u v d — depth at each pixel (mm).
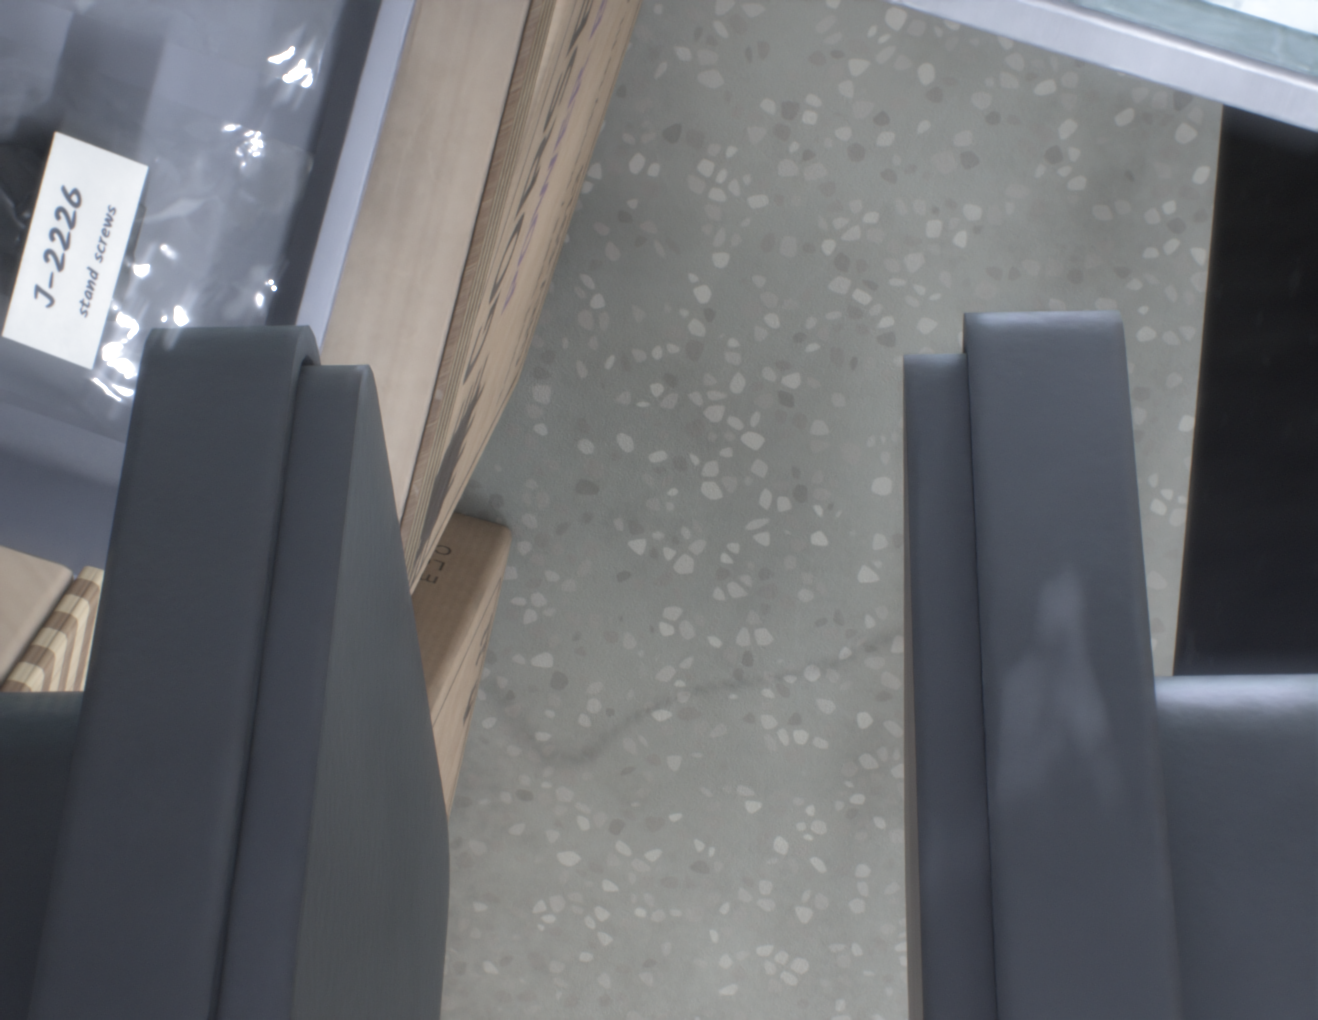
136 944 99
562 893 1271
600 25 973
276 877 102
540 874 1269
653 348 1166
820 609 1200
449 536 1189
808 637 1206
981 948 99
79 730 104
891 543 1184
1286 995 105
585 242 1153
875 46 1106
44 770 113
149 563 108
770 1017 1280
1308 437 666
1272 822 109
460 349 624
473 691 1218
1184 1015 105
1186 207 1113
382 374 621
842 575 1193
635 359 1169
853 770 1227
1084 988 96
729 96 1122
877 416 1164
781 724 1224
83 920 99
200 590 107
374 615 117
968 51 1102
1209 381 708
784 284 1148
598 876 1265
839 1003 1272
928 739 104
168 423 112
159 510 110
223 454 111
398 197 605
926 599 107
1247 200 789
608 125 1133
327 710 106
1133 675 103
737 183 1135
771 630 1207
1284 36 264
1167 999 96
